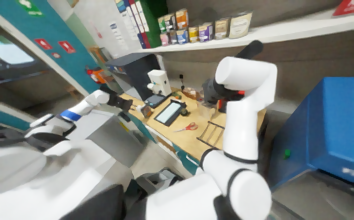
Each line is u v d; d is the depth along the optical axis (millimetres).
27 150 211
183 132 775
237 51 678
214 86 334
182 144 703
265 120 856
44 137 390
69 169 268
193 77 1025
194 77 1017
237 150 230
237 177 190
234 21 452
